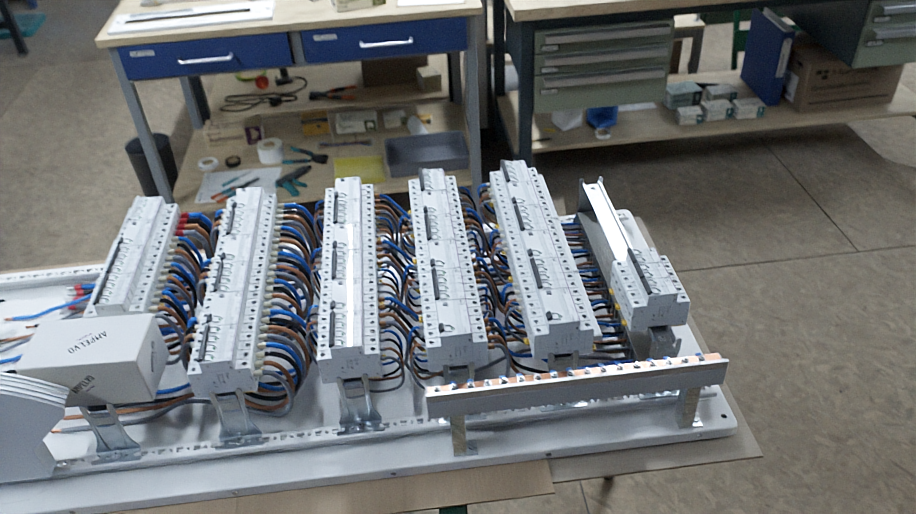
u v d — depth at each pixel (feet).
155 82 13.531
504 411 3.755
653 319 3.578
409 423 3.603
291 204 4.444
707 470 6.608
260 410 3.662
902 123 11.171
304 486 3.524
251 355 3.385
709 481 6.519
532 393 3.322
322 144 9.985
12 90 13.551
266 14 7.732
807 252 8.907
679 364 3.337
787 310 8.147
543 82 8.494
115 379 3.280
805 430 6.894
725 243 9.113
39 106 12.980
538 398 3.348
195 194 9.189
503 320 4.273
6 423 3.208
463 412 3.349
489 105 11.358
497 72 10.599
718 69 12.886
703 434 3.625
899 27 8.540
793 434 6.866
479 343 3.389
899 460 6.595
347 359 3.358
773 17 10.108
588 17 8.141
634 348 3.792
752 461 6.659
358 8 7.842
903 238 9.031
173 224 4.282
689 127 9.867
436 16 7.753
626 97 8.731
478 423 3.602
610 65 8.457
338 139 10.100
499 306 4.013
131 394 3.344
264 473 3.530
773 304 8.232
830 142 10.840
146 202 4.303
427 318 3.517
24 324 4.435
